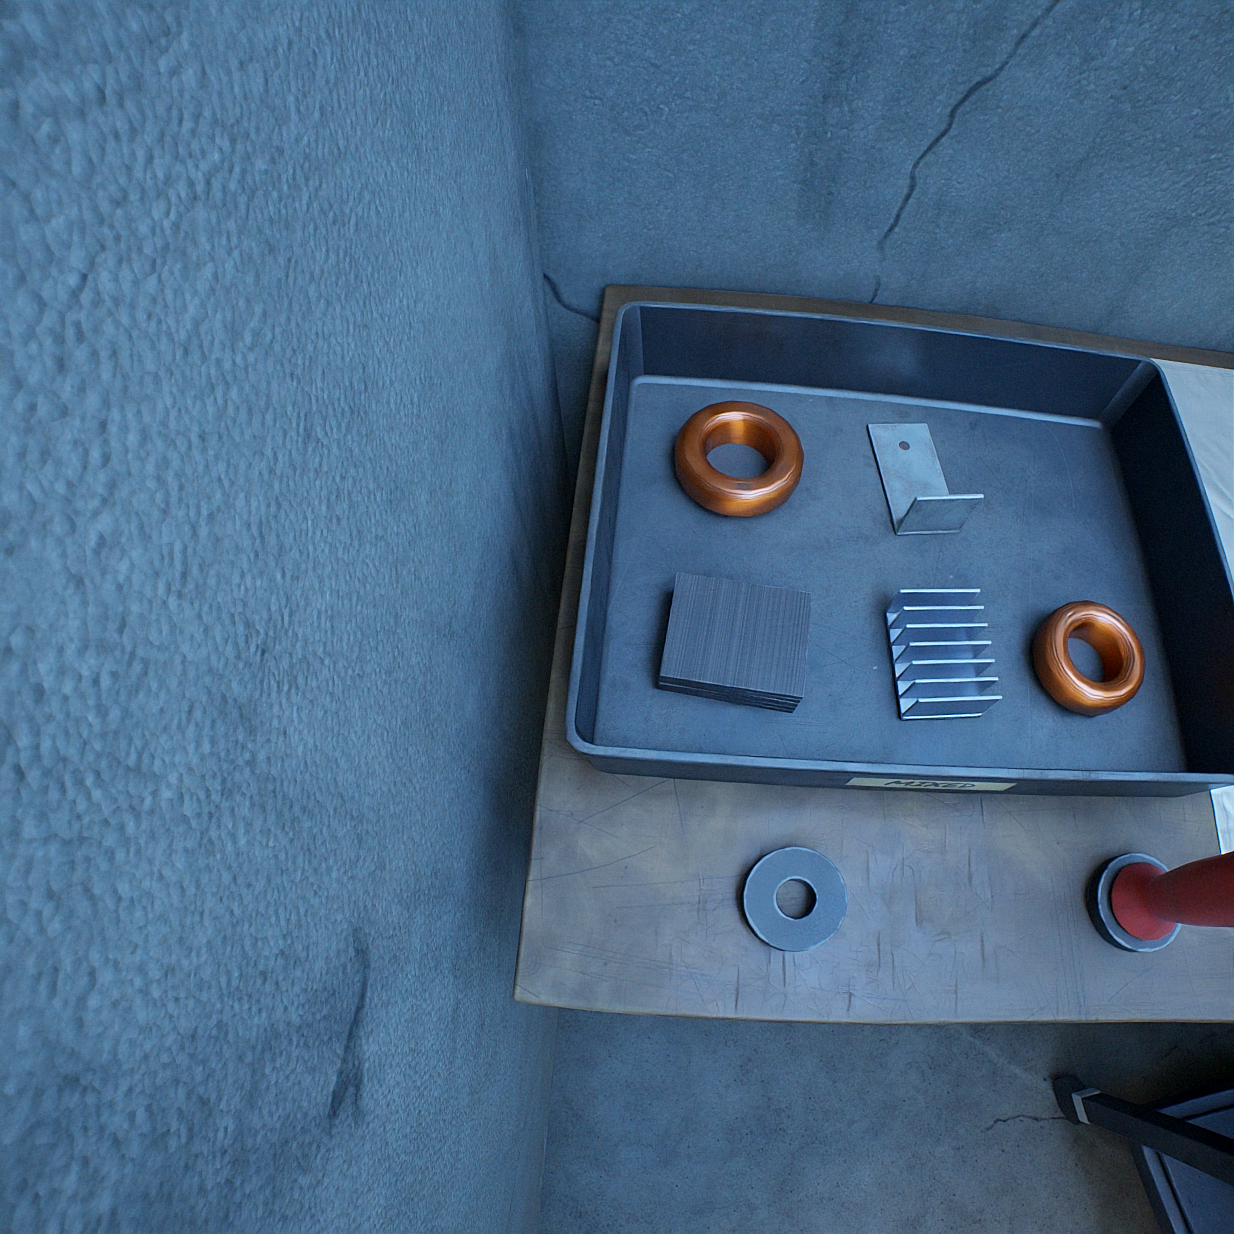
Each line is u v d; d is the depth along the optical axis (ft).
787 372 1.658
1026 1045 3.459
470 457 1.350
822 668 1.408
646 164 1.557
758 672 1.316
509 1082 2.170
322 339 0.721
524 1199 2.636
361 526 0.877
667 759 1.123
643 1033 3.580
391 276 0.881
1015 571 1.488
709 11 1.231
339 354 0.766
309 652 0.761
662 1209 3.197
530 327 1.785
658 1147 3.329
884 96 1.343
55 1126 0.394
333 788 0.837
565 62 1.347
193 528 0.537
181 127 0.452
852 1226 3.132
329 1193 0.805
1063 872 1.237
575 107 1.439
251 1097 0.630
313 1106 0.767
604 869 1.272
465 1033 1.550
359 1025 0.919
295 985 0.734
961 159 1.444
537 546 2.156
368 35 0.709
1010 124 1.353
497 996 1.921
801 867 1.227
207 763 0.573
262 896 0.667
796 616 1.360
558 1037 3.577
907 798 1.310
